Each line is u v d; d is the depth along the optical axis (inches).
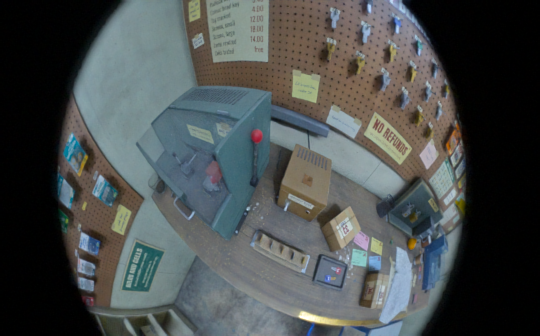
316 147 21.77
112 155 9.25
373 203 18.52
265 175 22.33
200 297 36.70
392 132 9.86
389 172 14.38
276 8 7.38
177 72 16.91
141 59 7.86
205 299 36.56
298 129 21.21
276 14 8.10
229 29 11.27
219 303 36.38
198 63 17.80
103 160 7.12
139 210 17.82
